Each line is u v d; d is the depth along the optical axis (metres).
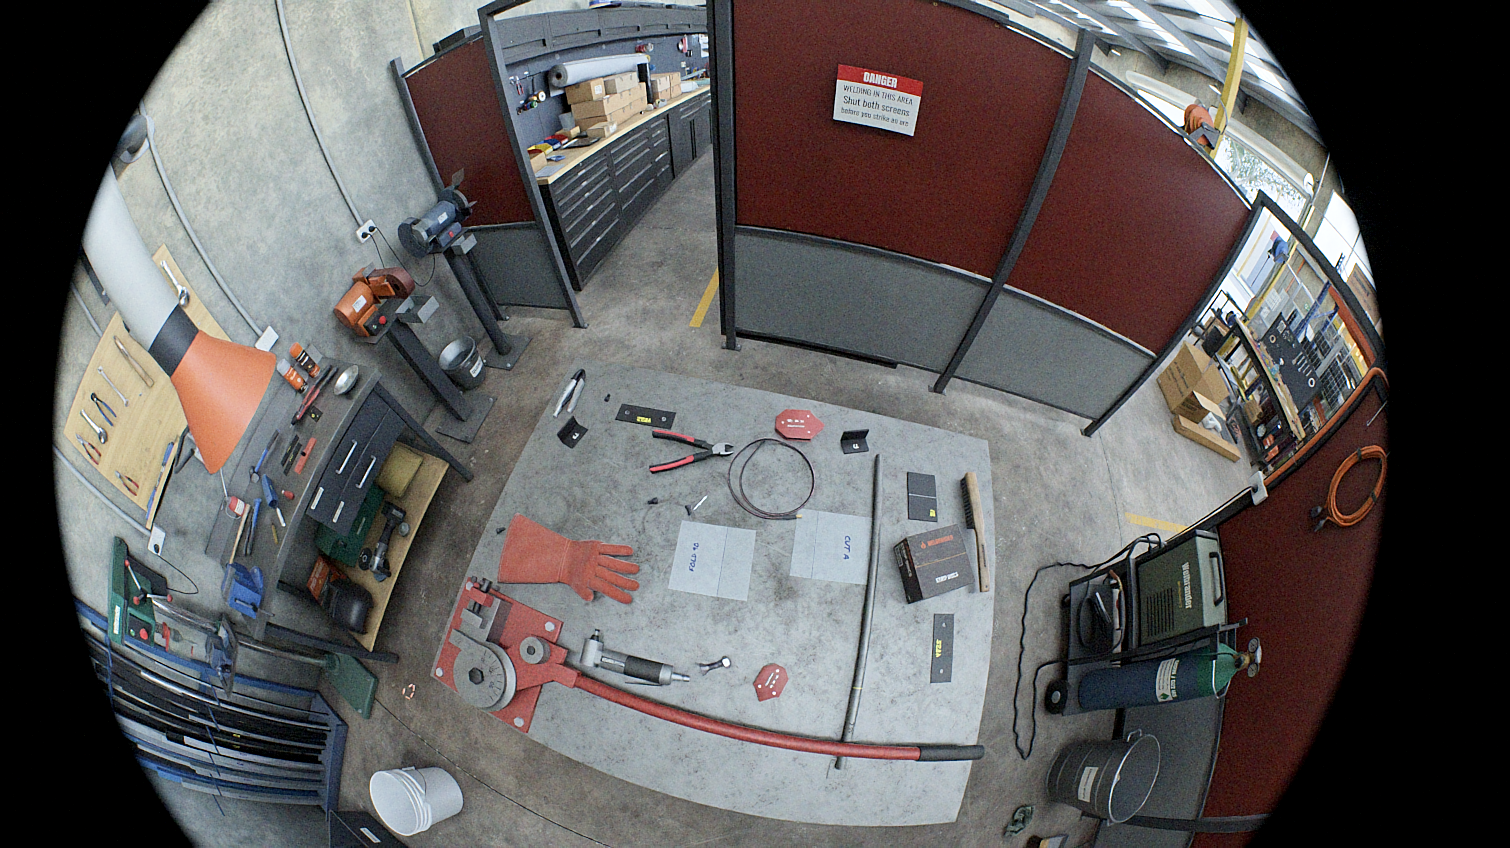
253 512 0.748
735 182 1.461
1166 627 0.652
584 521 0.822
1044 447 1.851
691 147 3.839
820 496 0.840
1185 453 1.718
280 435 0.976
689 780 0.533
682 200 3.446
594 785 1.095
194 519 0.503
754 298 1.936
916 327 1.776
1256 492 0.439
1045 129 0.764
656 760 0.555
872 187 1.267
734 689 0.633
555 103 2.223
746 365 2.211
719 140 1.304
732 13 0.821
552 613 0.711
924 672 0.619
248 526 0.717
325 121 0.716
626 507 0.839
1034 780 0.898
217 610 0.547
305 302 1.054
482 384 2.229
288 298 0.947
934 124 0.959
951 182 1.123
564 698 0.616
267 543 0.712
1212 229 0.528
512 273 2.154
